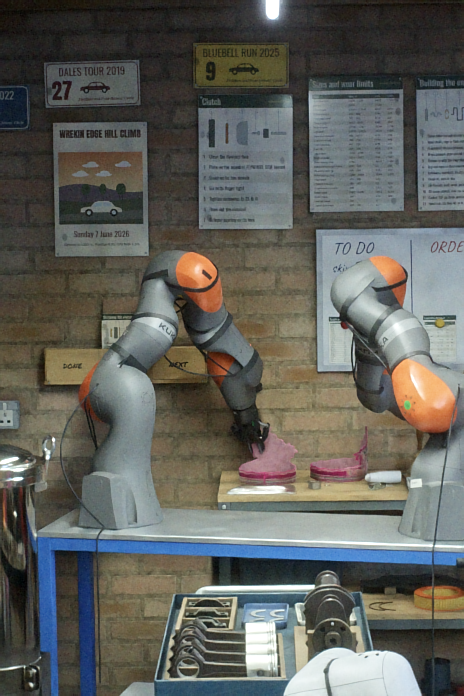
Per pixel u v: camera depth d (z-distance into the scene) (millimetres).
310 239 5663
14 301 5702
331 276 5659
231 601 4238
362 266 5027
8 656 4204
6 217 5674
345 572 5769
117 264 5682
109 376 5020
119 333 5665
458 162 5623
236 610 4180
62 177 5652
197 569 5776
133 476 5032
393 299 5060
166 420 5729
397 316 4936
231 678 3579
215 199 5650
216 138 5631
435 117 5611
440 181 5630
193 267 5157
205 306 5217
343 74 5611
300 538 4838
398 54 5600
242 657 3702
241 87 5613
